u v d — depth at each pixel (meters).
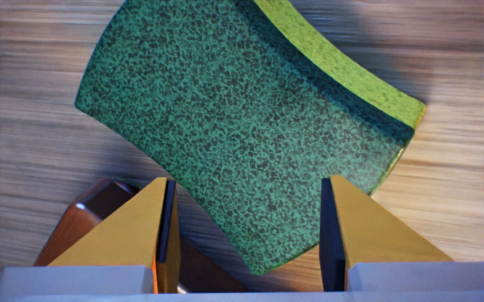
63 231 0.283
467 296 0.131
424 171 0.252
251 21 0.225
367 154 0.226
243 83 0.232
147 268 0.151
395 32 0.237
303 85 0.225
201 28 0.230
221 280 0.284
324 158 0.232
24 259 0.339
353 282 0.147
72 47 0.285
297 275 0.288
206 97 0.239
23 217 0.329
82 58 0.285
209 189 0.253
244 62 0.229
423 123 0.246
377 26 0.239
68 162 0.308
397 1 0.233
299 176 0.238
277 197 0.244
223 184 0.250
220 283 0.283
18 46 0.294
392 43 0.239
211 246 0.298
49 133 0.305
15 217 0.331
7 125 0.312
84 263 0.159
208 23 0.229
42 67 0.294
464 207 0.252
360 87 0.235
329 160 0.232
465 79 0.235
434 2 0.229
